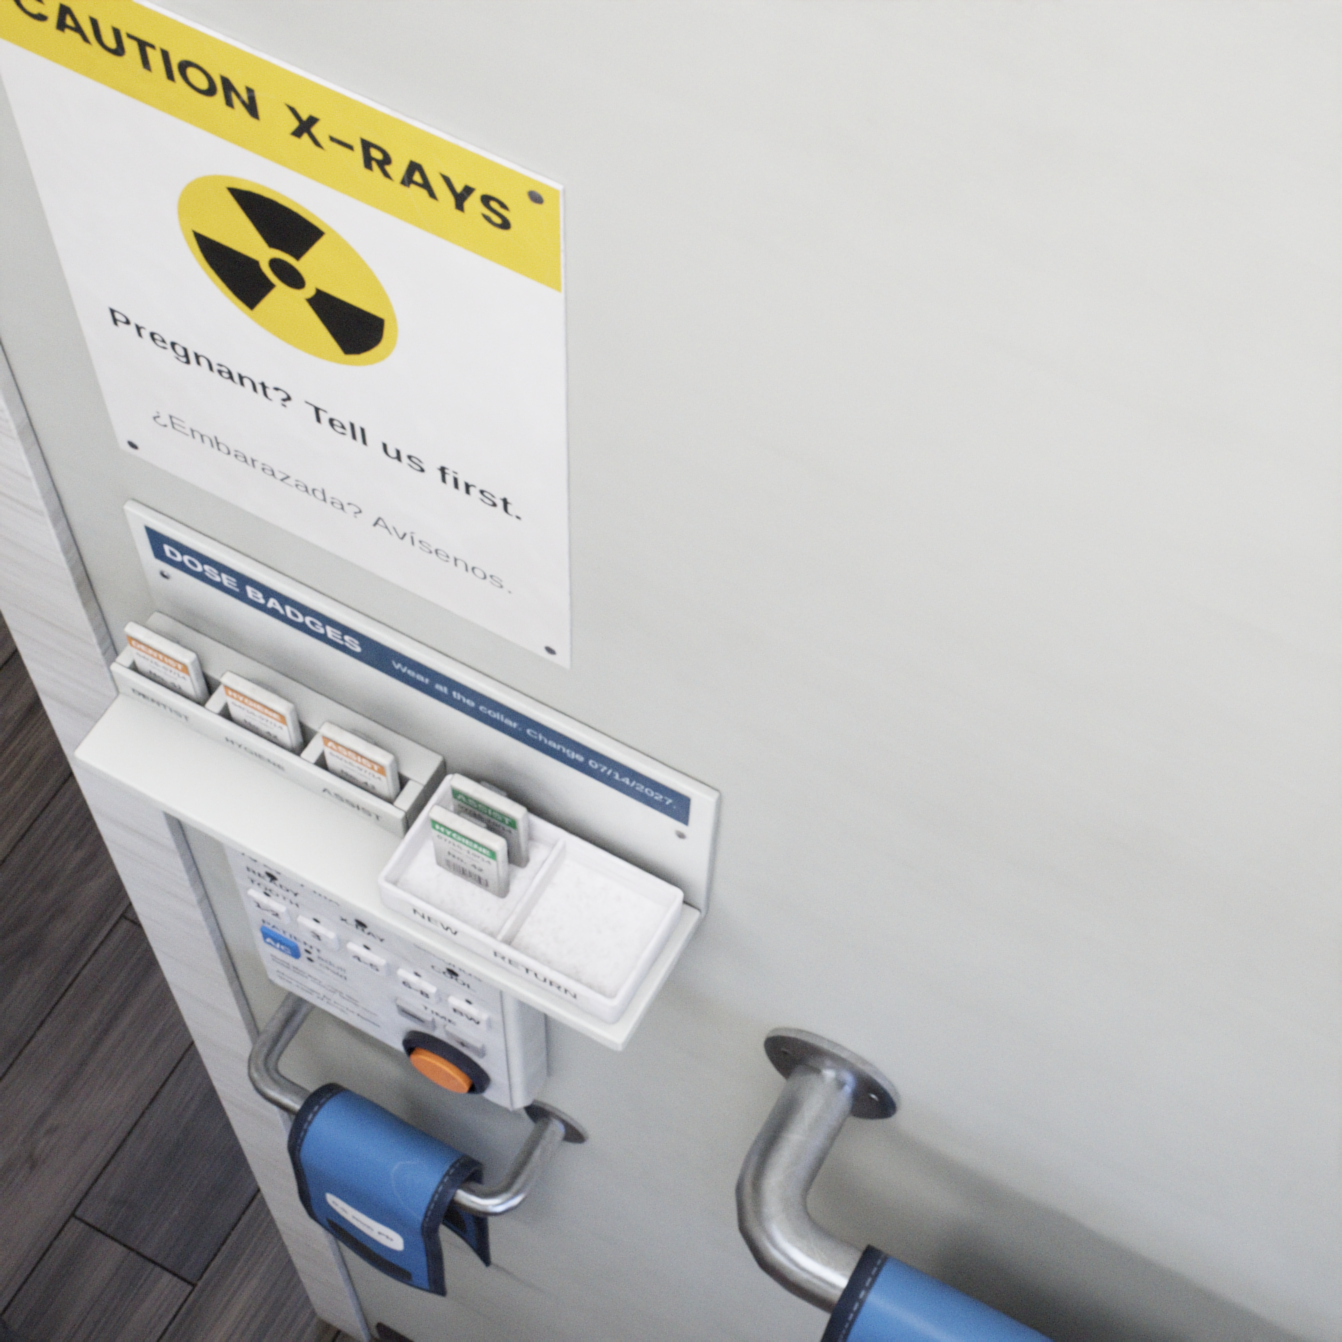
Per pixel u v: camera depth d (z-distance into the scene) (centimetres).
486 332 69.4
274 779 98.9
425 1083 144.3
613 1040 93.8
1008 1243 113.2
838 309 60.3
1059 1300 116.3
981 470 62.8
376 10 59.9
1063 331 56.5
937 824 81.0
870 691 75.8
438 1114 148.9
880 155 54.7
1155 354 55.5
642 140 58.7
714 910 97.7
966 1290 122.7
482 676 89.7
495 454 75.2
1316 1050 80.4
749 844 90.4
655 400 68.2
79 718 116.3
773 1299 144.1
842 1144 113.7
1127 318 55.0
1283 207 49.6
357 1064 149.0
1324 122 47.2
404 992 117.9
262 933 121.2
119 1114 245.1
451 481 78.2
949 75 51.5
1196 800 71.0
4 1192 240.7
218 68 65.3
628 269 63.5
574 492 75.0
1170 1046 86.0
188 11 64.2
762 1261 100.8
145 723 100.0
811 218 57.9
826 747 80.5
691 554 74.4
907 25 50.9
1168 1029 84.9
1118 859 76.5
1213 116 48.6
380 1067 146.7
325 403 78.2
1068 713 70.7
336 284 71.6
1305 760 66.3
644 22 55.1
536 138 60.9
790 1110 103.4
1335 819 68.0
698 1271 147.8
